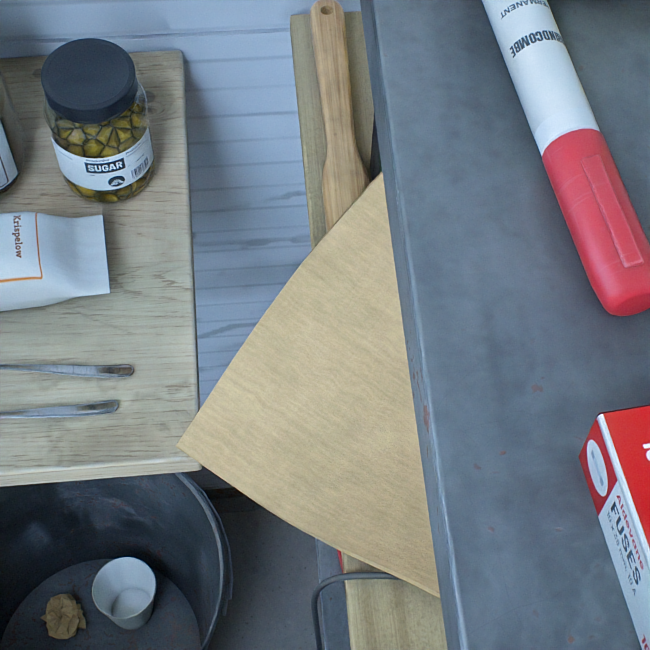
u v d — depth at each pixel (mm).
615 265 324
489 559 302
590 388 325
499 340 331
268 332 759
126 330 858
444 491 311
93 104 822
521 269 342
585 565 302
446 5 388
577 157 340
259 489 752
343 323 755
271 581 1705
